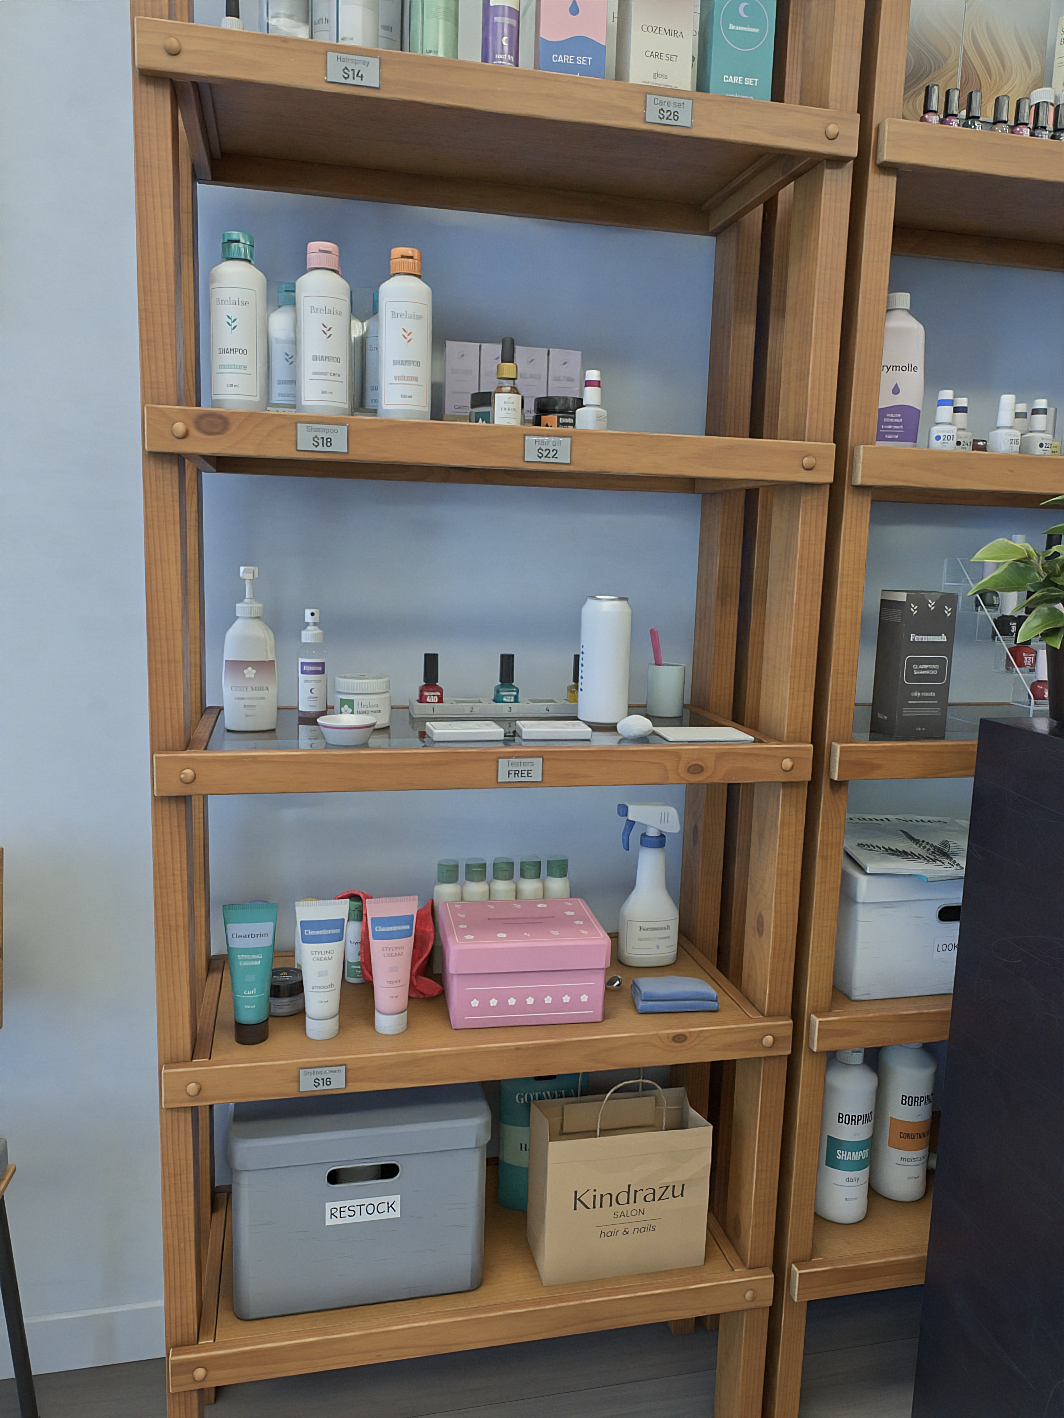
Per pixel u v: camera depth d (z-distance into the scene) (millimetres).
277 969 1318
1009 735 1158
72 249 1320
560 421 1281
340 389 1113
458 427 1100
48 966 1453
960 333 1607
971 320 1608
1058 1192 1087
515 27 1108
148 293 1031
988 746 1193
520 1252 1393
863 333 1204
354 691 1261
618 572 1546
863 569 1251
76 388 1346
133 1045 1496
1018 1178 1147
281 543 1433
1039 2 1474
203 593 1363
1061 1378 1085
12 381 1328
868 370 1212
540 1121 1370
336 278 1095
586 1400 1515
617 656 1327
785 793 1275
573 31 1123
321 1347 1233
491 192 1365
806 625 1246
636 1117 1428
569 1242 1327
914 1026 1348
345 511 1445
